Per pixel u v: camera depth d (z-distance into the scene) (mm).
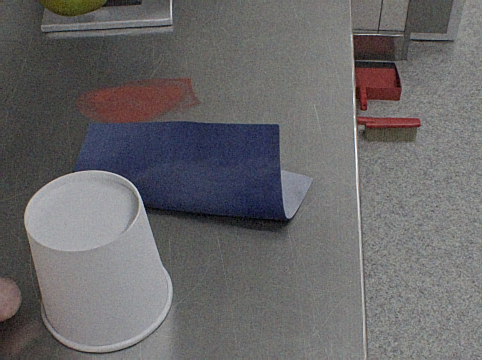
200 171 606
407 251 1719
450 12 2304
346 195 600
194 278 535
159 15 797
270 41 775
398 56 2299
